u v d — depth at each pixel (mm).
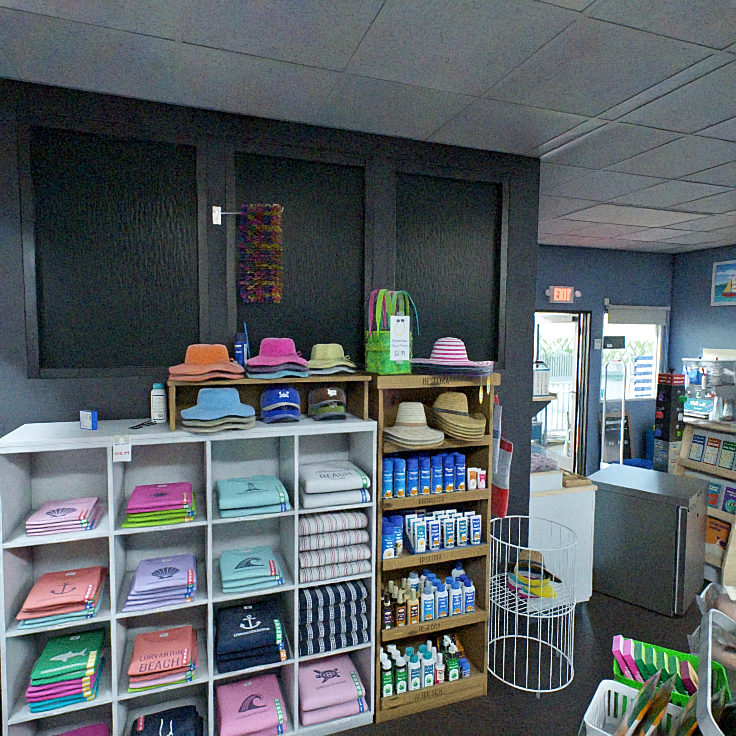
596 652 3007
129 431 2071
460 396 2518
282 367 2160
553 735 2391
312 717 2336
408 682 2509
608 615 3398
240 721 2240
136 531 2034
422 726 2433
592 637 3152
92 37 1818
